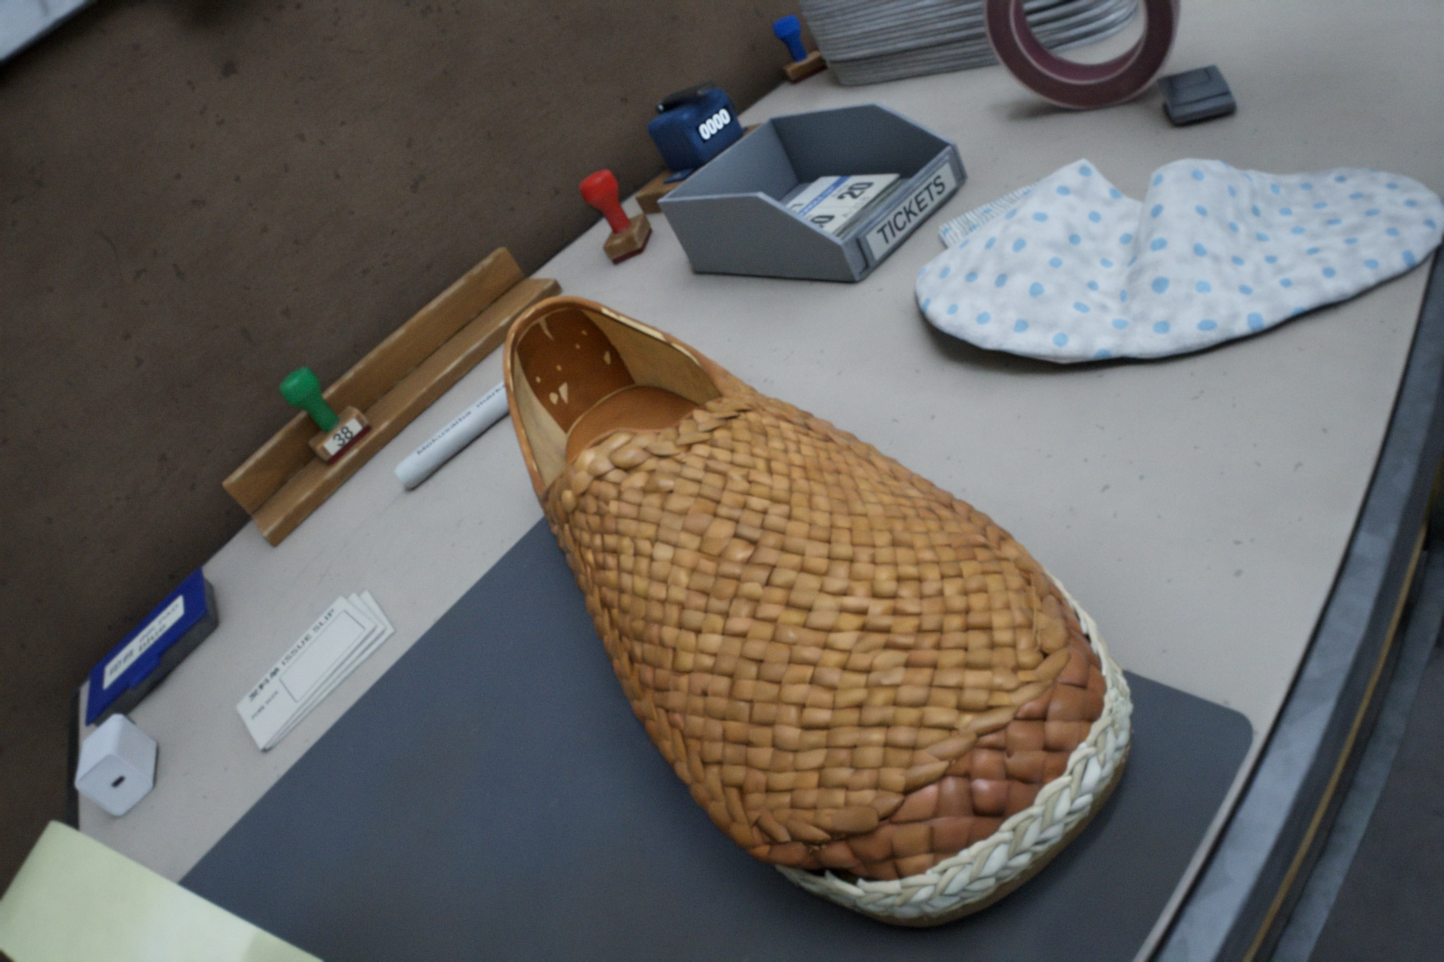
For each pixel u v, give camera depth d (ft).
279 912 0.801
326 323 1.895
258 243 1.757
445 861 0.762
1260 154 1.023
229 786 1.042
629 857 0.677
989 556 0.559
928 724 0.476
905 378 1.028
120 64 1.478
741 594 0.579
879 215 1.261
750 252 1.414
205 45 1.580
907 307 1.151
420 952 0.687
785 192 1.669
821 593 0.557
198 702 1.269
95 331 1.569
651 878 0.651
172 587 1.768
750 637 0.558
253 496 1.691
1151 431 0.767
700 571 0.602
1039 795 0.456
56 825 0.401
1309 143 0.986
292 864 0.852
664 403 1.079
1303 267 0.785
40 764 1.610
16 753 1.571
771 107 2.333
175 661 1.412
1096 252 0.931
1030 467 0.814
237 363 1.781
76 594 1.628
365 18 1.785
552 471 0.972
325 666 1.137
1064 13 1.611
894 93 1.930
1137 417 0.790
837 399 1.063
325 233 1.849
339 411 1.779
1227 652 0.565
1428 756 2.306
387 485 1.546
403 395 1.773
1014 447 0.846
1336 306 0.753
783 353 1.214
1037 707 0.468
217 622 1.454
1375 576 0.539
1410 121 0.909
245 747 1.097
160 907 0.347
